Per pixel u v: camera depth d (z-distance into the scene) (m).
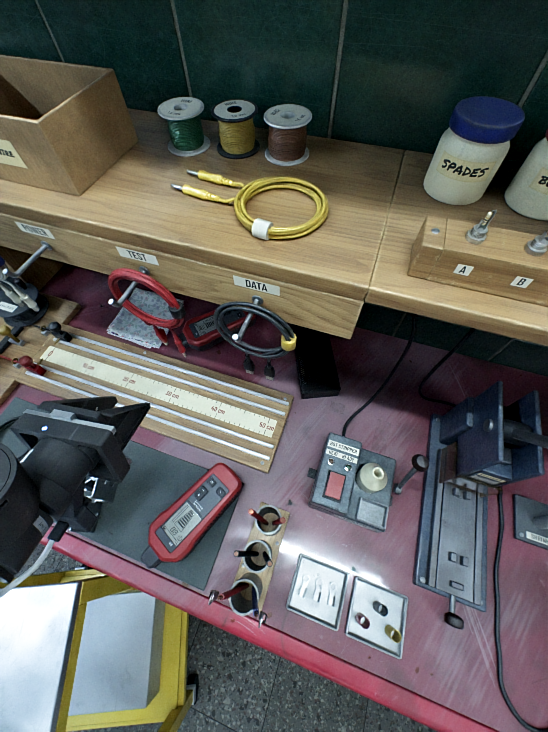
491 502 0.533
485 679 0.426
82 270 0.833
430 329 0.652
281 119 0.358
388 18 0.315
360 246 0.312
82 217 0.345
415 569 0.481
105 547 0.514
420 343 0.698
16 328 0.707
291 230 0.308
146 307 0.753
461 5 0.293
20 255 0.730
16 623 0.444
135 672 0.830
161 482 0.560
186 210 0.347
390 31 0.322
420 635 0.450
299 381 0.646
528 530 0.505
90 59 0.440
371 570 0.490
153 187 0.370
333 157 0.393
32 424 0.310
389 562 0.494
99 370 0.661
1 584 0.803
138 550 0.508
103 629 0.876
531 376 0.649
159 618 0.925
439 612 0.462
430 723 0.407
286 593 0.478
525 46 0.300
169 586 0.486
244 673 1.059
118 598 0.910
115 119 0.380
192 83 0.422
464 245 0.258
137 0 0.369
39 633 0.437
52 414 0.314
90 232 0.355
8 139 0.329
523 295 0.267
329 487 0.476
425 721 0.409
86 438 0.299
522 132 0.352
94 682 0.822
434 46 0.320
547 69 0.307
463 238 0.262
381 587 0.469
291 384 0.652
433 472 0.546
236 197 0.336
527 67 0.311
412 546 0.504
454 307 0.272
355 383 0.650
